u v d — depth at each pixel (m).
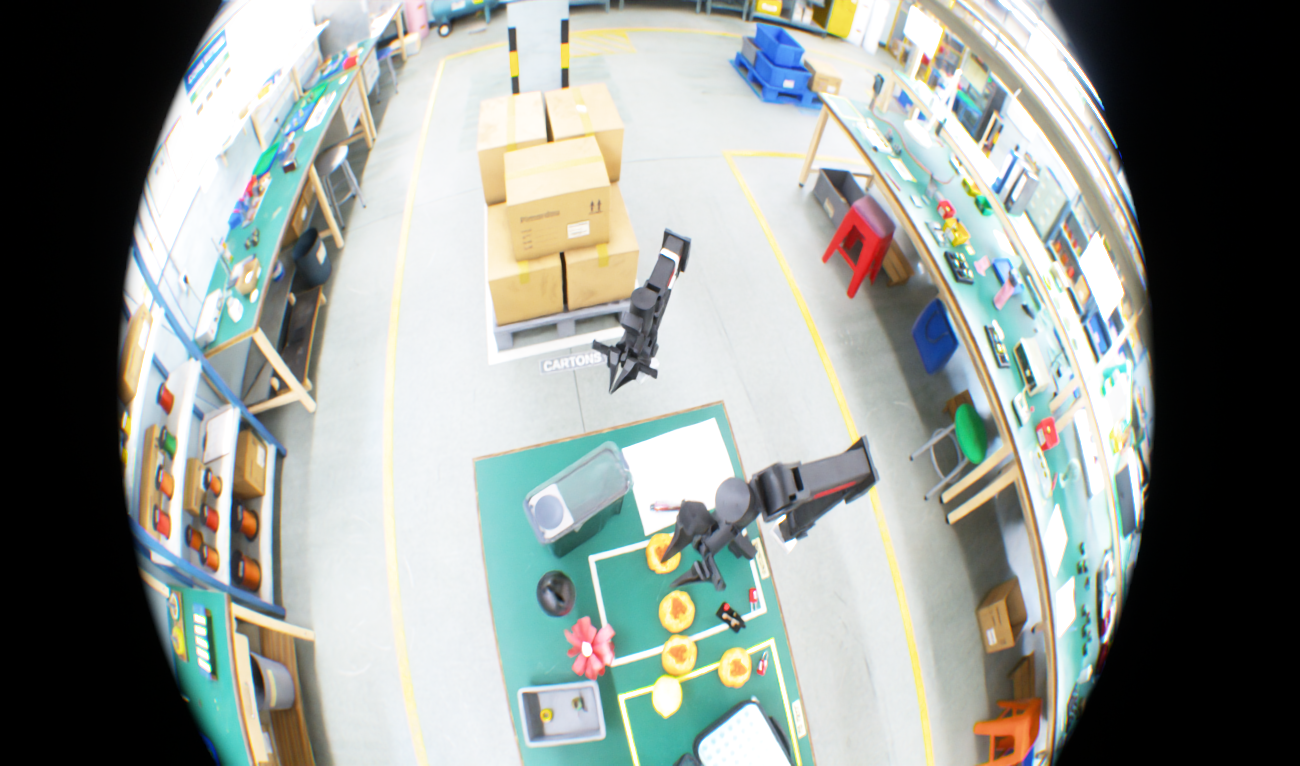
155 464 0.712
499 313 2.042
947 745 1.382
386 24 2.878
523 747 0.865
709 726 0.908
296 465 1.798
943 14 1.412
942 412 2.317
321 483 1.786
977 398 2.407
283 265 2.156
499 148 1.849
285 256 2.193
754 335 2.402
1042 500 1.257
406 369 2.123
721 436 1.286
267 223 1.579
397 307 2.289
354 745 1.250
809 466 0.721
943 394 2.380
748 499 0.655
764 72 3.610
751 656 1.017
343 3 2.282
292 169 1.778
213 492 1.150
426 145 3.005
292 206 1.637
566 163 1.788
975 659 1.602
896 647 1.681
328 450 1.869
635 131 3.175
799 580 1.837
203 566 0.982
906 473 2.110
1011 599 1.593
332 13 2.289
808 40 5.000
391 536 1.744
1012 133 2.896
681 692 0.926
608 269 2.042
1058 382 1.619
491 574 1.057
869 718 1.523
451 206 2.676
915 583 1.831
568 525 0.911
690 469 1.233
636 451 1.243
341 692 1.356
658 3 4.873
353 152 3.002
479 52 3.854
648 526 1.154
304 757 1.039
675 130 3.233
